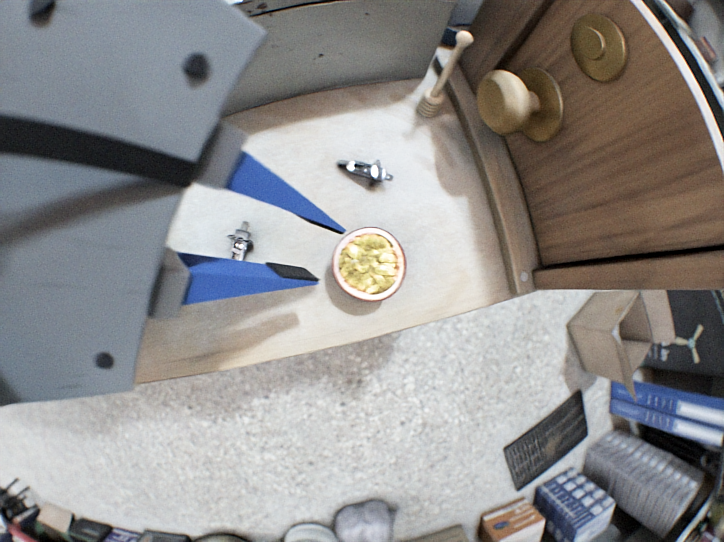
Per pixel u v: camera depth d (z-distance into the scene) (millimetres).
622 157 112
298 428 1013
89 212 54
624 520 661
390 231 253
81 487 1007
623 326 909
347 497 1014
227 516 1012
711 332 536
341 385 1013
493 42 170
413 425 1015
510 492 1019
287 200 118
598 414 1021
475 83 225
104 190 55
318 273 253
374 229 220
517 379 1017
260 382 1012
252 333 252
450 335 1015
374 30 175
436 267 253
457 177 253
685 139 60
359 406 1014
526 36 142
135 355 86
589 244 167
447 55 237
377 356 1014
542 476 1019
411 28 175
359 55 206
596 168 139
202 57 52
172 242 252
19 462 1003
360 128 252
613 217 136
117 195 58
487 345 1016
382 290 224
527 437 1018
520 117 157
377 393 1014
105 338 74
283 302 252
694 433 453
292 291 252
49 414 1006
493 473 1018
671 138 69
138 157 54
